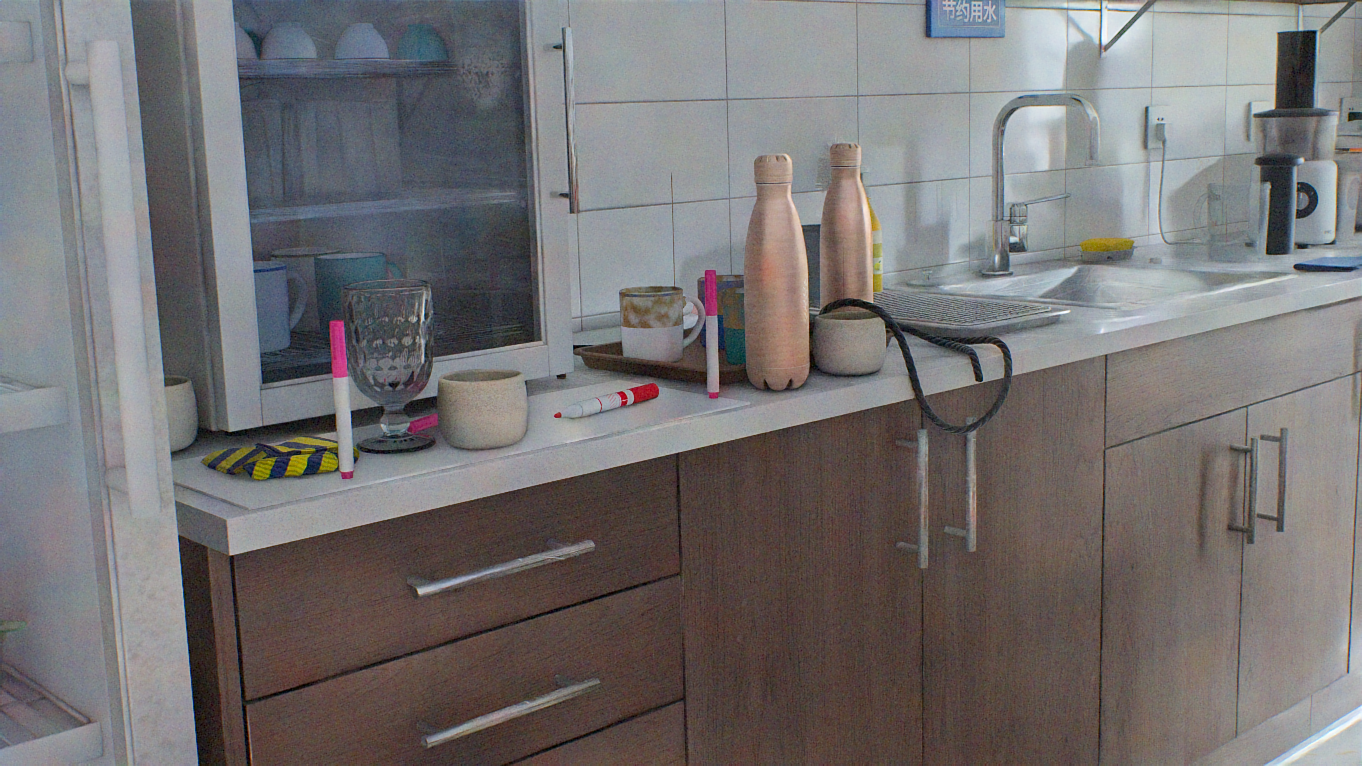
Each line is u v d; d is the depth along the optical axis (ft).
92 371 3.803
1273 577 8.393
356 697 4.549
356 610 4.517
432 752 4.755
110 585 3.896
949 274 9.133
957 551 6.449
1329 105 12.106
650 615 5.310
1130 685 7.507
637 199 7.450
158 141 4.997
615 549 5.169
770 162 5.508
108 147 3.562
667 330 6.167
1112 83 10.057
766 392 5.617
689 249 7.714
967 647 6.571
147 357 3.694
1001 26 9.131
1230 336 7.790
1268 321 8.040
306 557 4.386
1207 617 7.948
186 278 4.986
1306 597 8.689
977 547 6.540
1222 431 7.841
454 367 5.486
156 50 4.915
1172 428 7.537
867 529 6.040
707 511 5.440
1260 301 7.689
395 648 4.623
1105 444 7.125
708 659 5.524
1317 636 8.839
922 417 6.200
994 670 6.723
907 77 8.685
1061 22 9.608
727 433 5.278
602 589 5.150
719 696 5.583
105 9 3.715
